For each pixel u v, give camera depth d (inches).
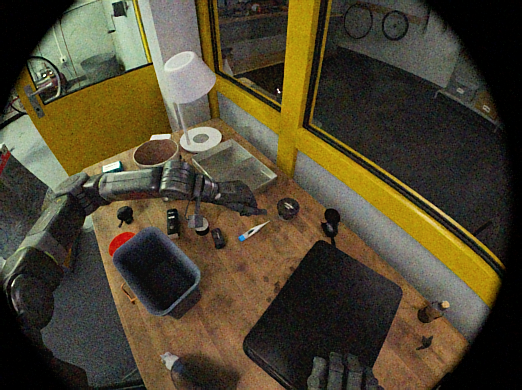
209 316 22.23
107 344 46.47
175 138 42.04
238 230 28.76
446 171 81.67
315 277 22.04
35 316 11.55
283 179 34.60
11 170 48.13
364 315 19.55
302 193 32.69
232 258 26.30
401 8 124.06
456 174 80.60
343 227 28.82
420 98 122.55
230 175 35.11
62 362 12.32
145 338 20.77
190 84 30.40
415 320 21.20
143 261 23.56
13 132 109.66
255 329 19.12
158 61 45.31
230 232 28.59
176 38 41.70
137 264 23.15
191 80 30.15
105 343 46.58
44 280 13.84
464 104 109.22
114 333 48.10
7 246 42.82
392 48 143.69
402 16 123.75
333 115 107.31
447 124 104.59
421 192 74.70
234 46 132.42
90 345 46.04
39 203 52.21
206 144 39.54
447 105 118.73
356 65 154.43
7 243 42.27
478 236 62.42
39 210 50.64
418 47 129.28
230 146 39.86
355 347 17.89
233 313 22.41
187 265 20.36
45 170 85.66
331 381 9.58
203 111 55.69
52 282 14.22
